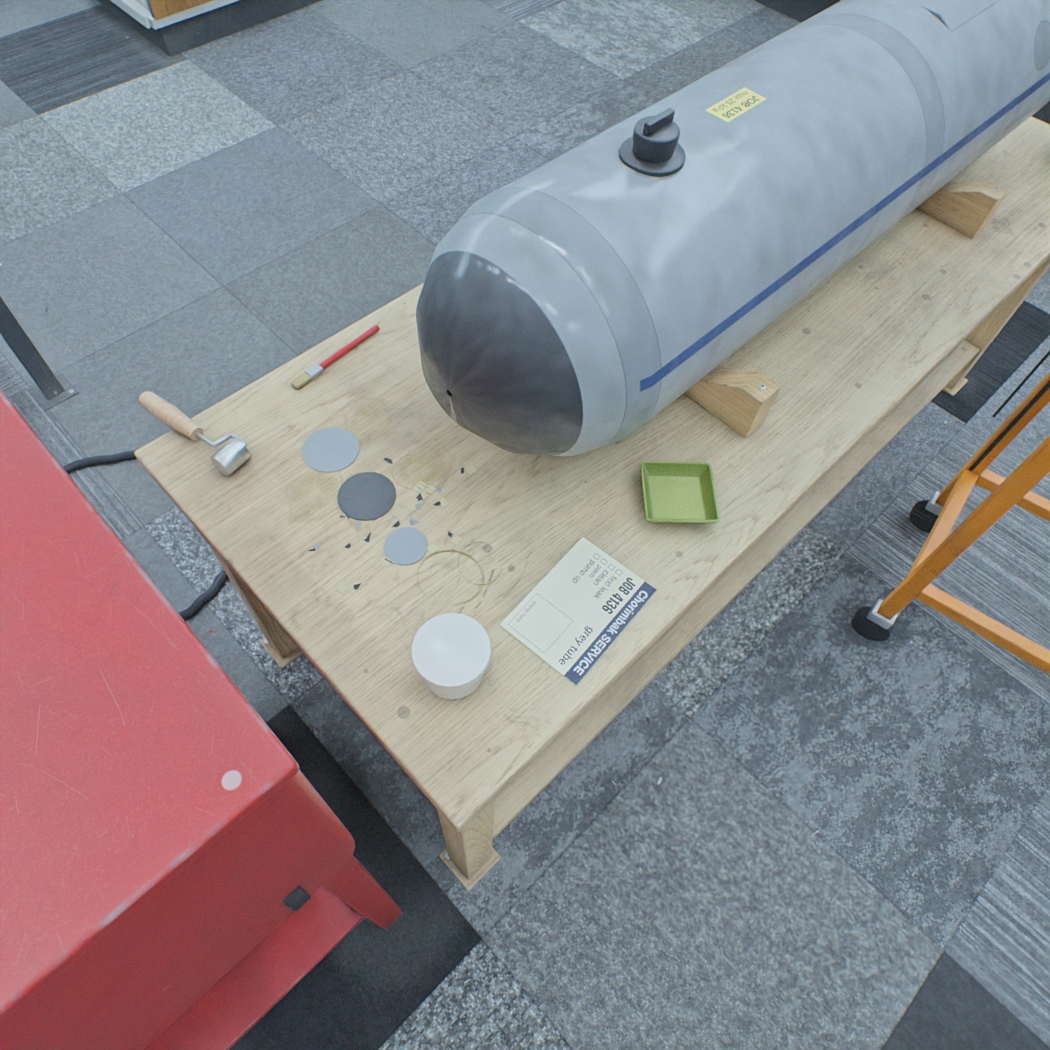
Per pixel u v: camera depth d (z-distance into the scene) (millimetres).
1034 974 1140
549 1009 1094
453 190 2118
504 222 721
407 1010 1087
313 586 832
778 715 1341
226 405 965
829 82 860
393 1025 1077
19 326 1509
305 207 2054
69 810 398
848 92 862
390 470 920
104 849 389
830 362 1044
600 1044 1074
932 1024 1101
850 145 852
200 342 1773
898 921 1172
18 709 426
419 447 940
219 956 561
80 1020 442
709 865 1205
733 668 1386
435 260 779
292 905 594
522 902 1167
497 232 717
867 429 983
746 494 920
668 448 953
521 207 723
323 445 934
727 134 794
